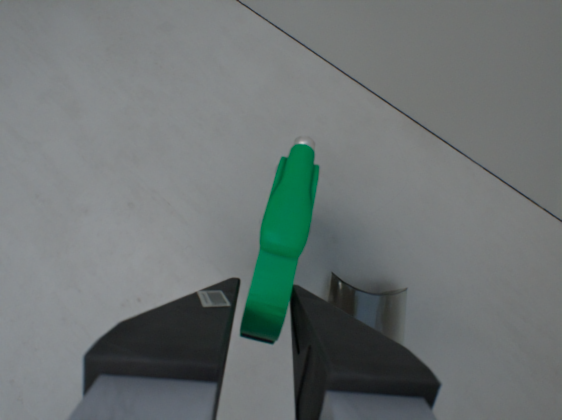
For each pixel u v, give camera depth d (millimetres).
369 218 266
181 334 56
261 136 284
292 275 80
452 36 211
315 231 259
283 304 78
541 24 172
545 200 273
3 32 299
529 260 265
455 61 224
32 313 222
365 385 52
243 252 248
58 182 255
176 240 247
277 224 82
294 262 81
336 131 292
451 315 245
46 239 240
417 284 251
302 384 71
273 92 301
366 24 250
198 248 246
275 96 299
